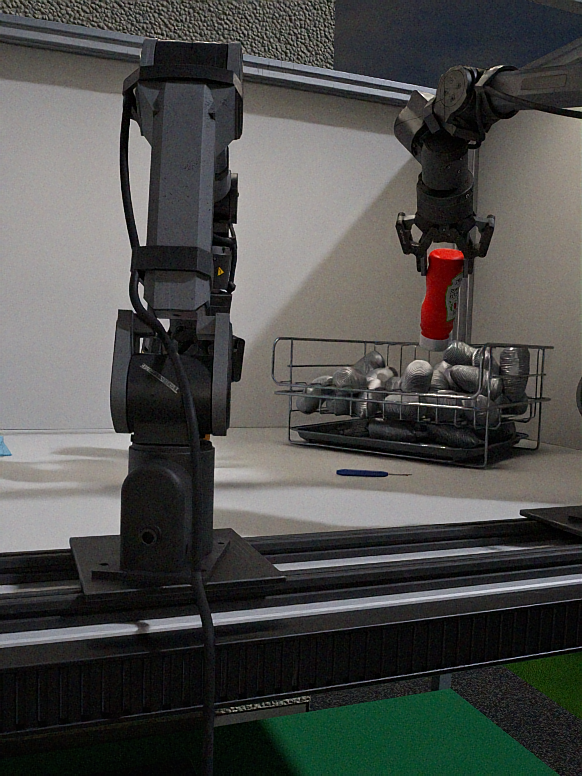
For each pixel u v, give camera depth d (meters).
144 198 1.506
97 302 1.488
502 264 1.655
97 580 0.486
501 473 1.122
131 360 0.522
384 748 1.530
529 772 1.453
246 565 0.531
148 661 0.450
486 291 1.711
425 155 0.913
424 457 1.202
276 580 0.507
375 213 1.696
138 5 1.601
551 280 1.502
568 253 1.456
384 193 1.700
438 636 0.526
